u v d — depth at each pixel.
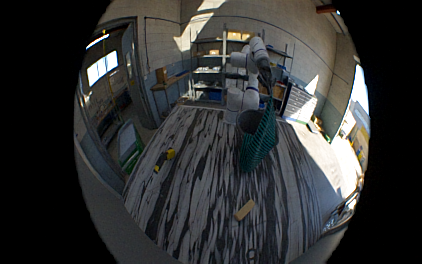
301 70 1.821
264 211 0.401
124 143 0.631
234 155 0.704
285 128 0.956
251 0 1.143
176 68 2.310
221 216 0.403
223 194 0.497
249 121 0.760
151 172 0.528
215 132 0.879
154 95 1.582
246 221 0.375
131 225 0.154
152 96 1.587
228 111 0.944
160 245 0.204
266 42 1.798
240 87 2.323
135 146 0.630
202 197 0.477
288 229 0.270
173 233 0.289
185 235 0.300
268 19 1.367
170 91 2.261
